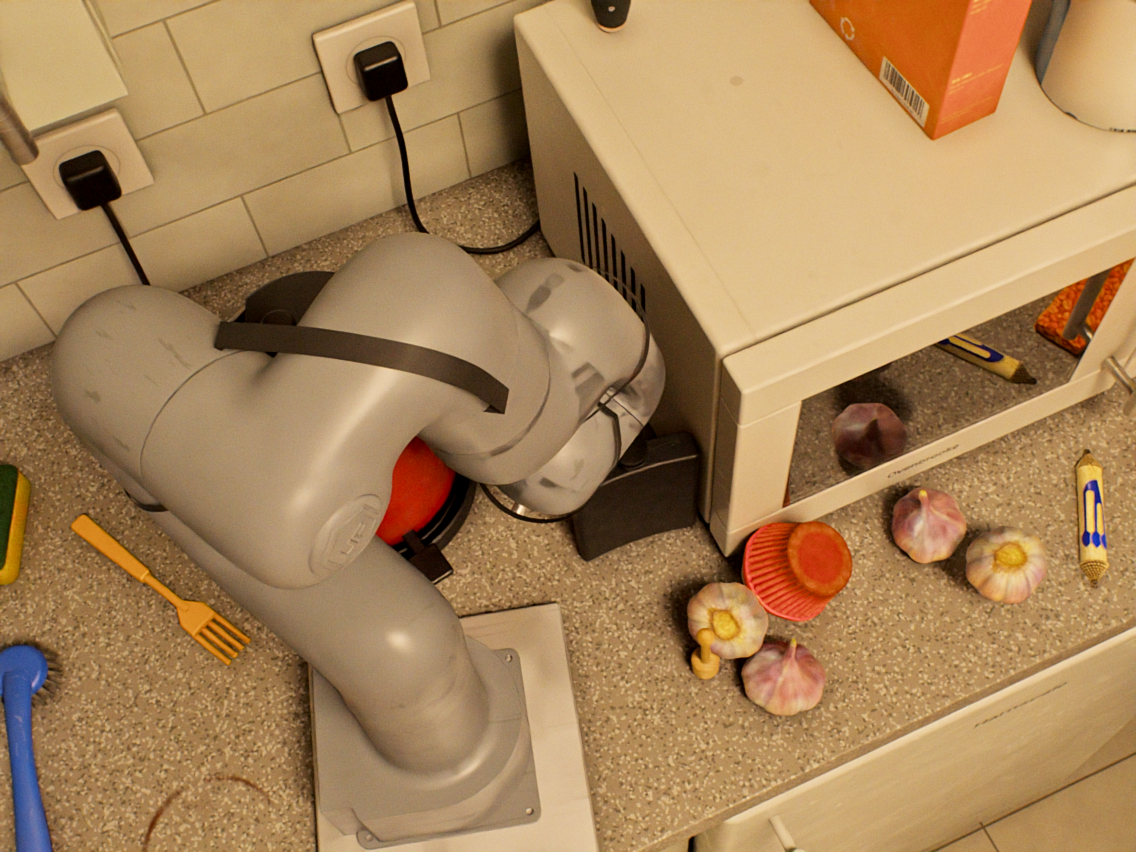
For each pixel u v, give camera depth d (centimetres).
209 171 108.0
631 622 99.9
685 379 89.6
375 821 86.1
